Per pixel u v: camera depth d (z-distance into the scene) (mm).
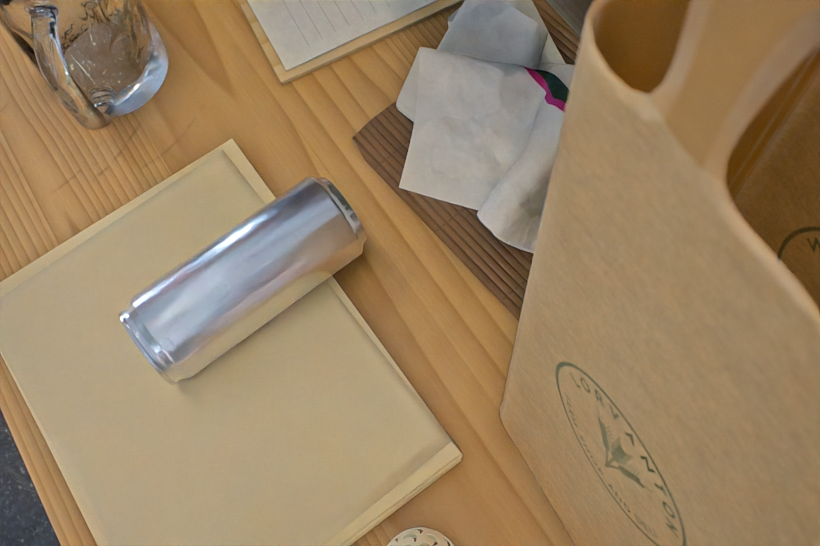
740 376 162
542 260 242
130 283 504
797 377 142
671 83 135
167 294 435
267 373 474
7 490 1379
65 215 538
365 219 521
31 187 549
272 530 439
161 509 448
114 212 525
